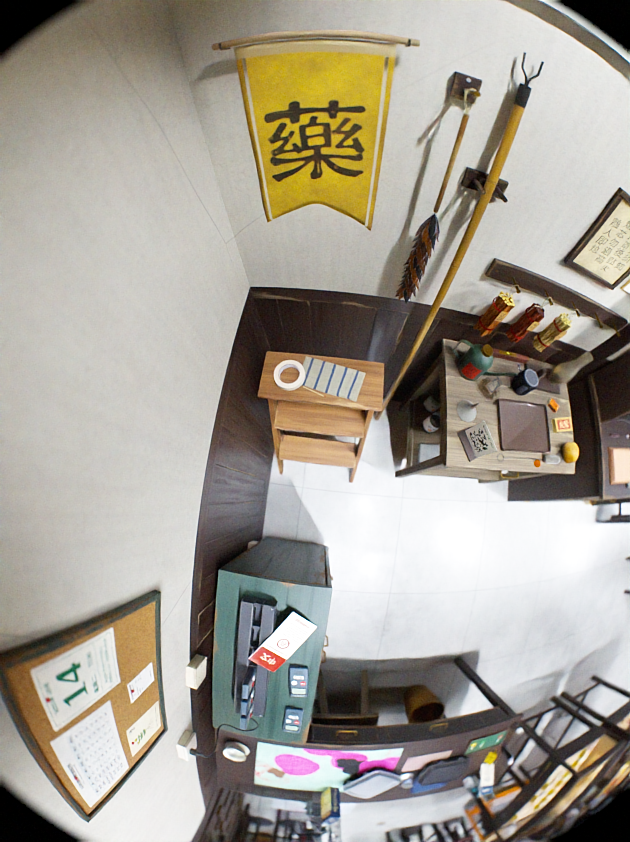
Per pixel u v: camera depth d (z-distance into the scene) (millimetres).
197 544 687
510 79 139
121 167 221
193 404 624
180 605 567
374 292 848
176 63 162
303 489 1648
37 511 208
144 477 447
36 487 210
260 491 1438
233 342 827
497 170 327
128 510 398
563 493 1058
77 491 281
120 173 225
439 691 1224
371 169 417
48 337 213
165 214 362
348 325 1056
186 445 608
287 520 1601
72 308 240
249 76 221
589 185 260
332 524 1590
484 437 788
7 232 112
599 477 816
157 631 421
